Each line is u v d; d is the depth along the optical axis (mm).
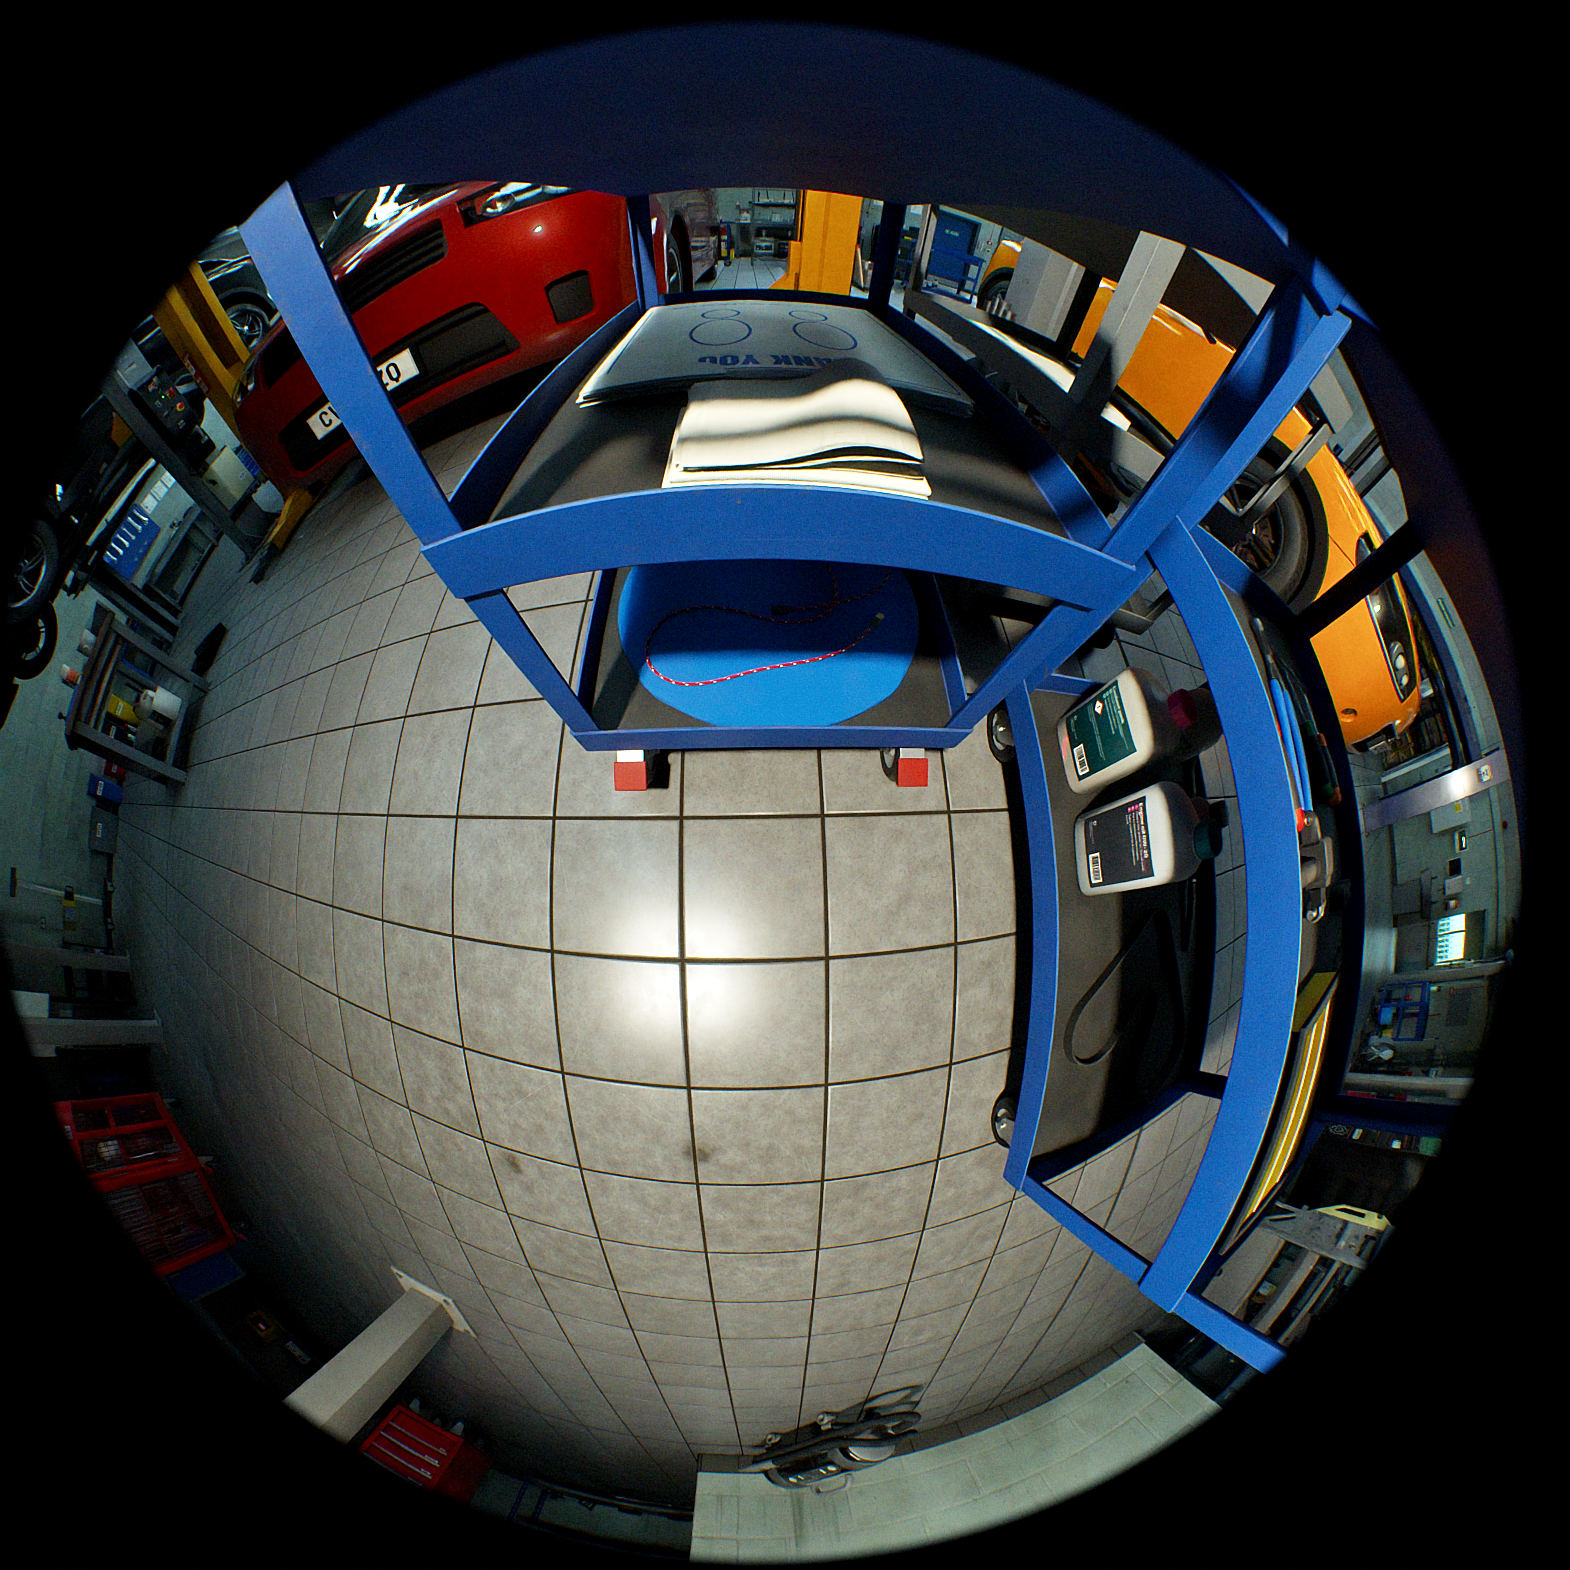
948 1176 483
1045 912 450
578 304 529
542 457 253
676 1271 416
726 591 569
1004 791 657
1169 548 199
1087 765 458
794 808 645
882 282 331
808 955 593
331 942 551
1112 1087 391
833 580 575
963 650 721
